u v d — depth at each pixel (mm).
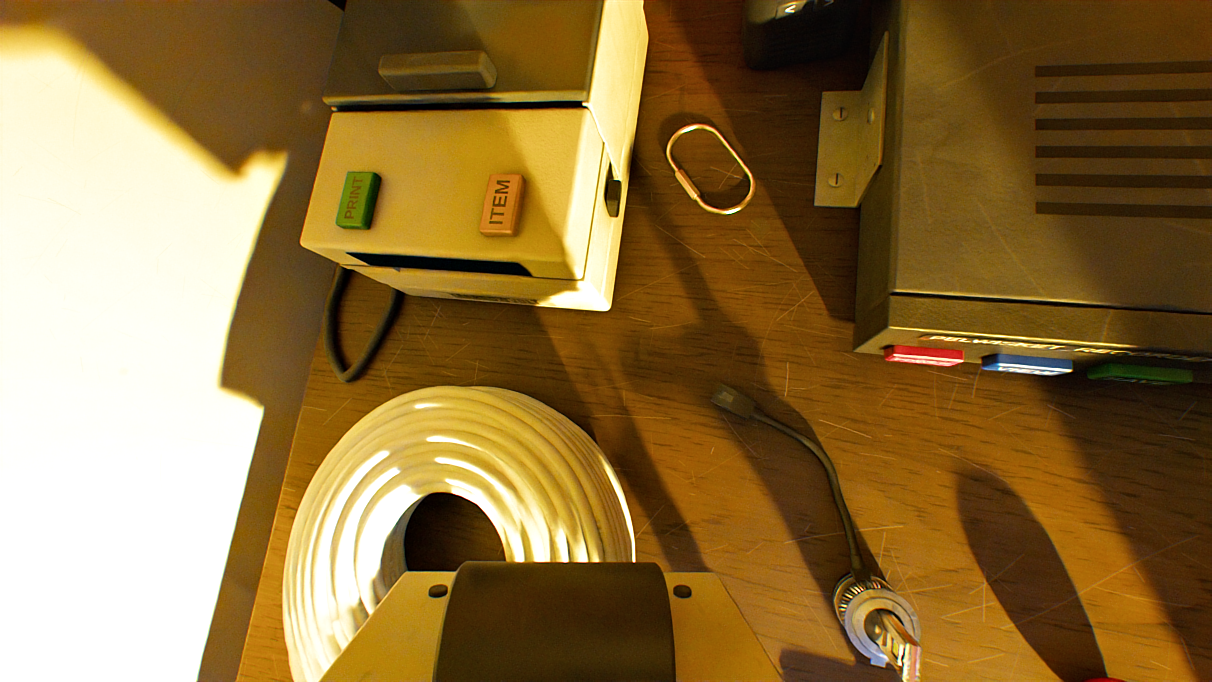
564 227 205
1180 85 193
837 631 236
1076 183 194
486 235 211
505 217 205
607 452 275
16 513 227
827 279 268
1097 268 187
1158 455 223
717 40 310
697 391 271
